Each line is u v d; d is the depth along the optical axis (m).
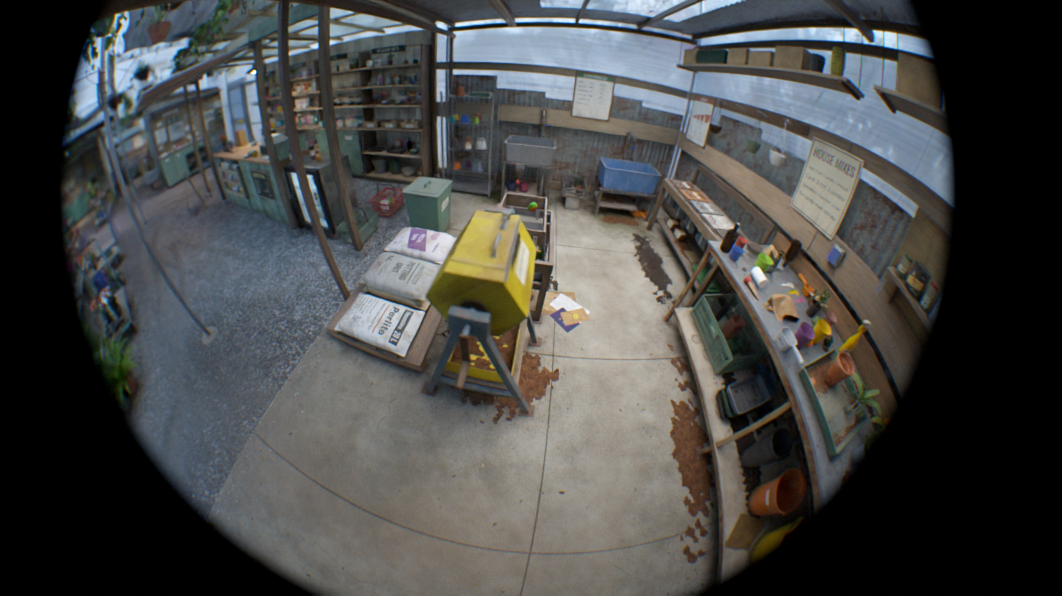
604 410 1.147
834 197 0.734
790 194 1.240
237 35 1.470
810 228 0.938
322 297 1.741
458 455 0.892
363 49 3.307
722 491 0.356
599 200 3.240
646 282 2.194
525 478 0.787
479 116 3.411
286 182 2.247
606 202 3.356
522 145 3.103
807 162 0.995
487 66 3.235
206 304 1.177
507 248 0.903
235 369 0.868
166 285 1.024
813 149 0.930
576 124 3.394
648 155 3.463
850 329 0.382
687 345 1.343
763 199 1.489
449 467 0.818
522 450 0.944
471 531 0.479
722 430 0.705
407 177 3.839
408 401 1.151
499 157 3.905
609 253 2.606
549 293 2.081
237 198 2.621
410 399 1.166
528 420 1.118
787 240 1.139
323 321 1.539
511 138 3.527
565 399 1.240
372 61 3.230
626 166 3.415
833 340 0.455
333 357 1.293
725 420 0.755
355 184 3.734
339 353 1.335
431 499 0.625
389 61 3.179
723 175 2.110
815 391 0.291
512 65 3.180
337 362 1.269
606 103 3.179
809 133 0.967
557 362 1.492
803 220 1.016
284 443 0.622
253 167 2.207
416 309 1.695
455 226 2.919
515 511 0.604
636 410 1.113
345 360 1.301
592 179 3.807
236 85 3.998
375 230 2.689
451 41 3.082
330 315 1.604
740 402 0.759
